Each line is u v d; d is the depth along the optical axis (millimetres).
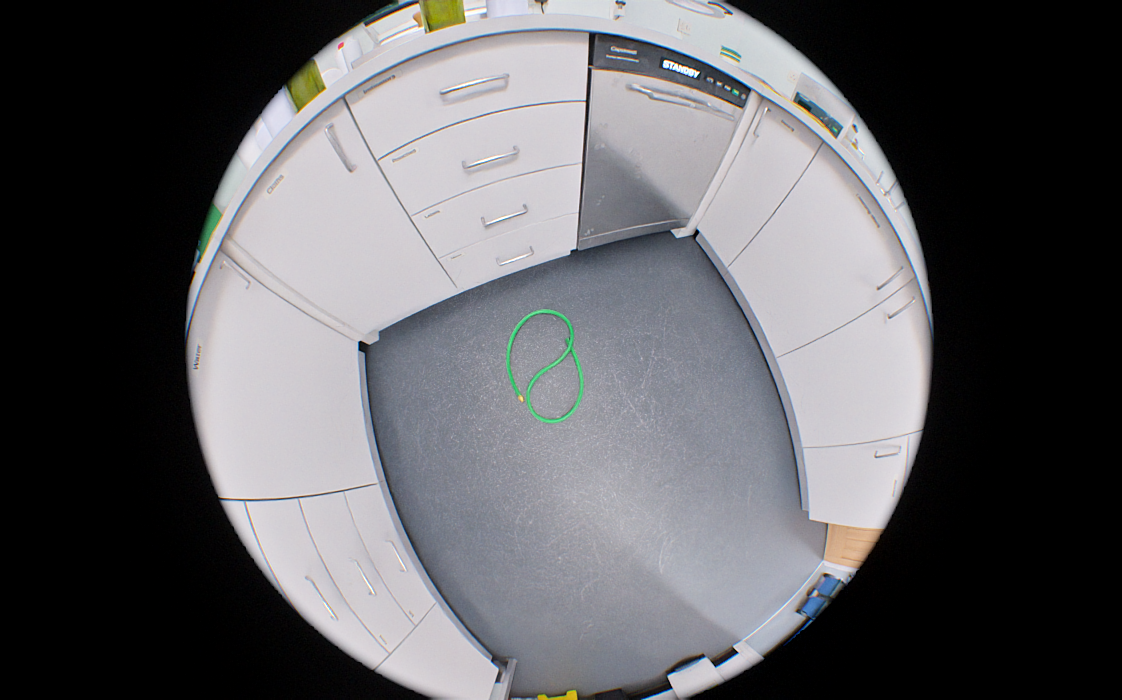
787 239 487
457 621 412
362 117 172
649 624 416
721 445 705
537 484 688
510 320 884
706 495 642
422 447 720
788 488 587
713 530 582
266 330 268
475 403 780
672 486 668
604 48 192
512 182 507
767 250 598
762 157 407
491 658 302
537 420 762
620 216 752
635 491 670
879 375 188
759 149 397
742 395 766
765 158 398
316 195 239
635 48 186
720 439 713
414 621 241
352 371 669
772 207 488
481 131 343
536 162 472
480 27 100
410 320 893
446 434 740
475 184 468
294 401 338
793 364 612
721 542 553
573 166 517
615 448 726
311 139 125
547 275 950
